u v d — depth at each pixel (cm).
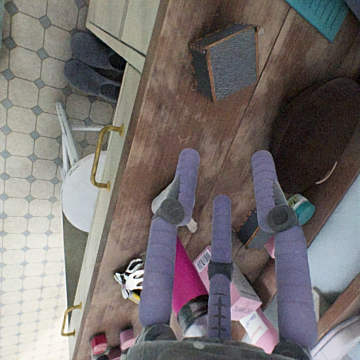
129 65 38.7
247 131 35.5
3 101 89.3
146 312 9.0
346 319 39.9
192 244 43.5
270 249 53.0
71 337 62.5
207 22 25.0
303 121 39.8
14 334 152.0
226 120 32.7
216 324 12.9
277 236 10.8
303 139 42.3
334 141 41.4
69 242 93.0
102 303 40.6
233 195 41.7
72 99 99.5
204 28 25.2
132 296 41.0
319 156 42.7
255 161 14.3
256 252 56.5
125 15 42.7
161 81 26.0
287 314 8.6
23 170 104.8
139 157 29.6
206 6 24.2
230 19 25.9
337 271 48.8
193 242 43.4
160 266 10.0
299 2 28.2
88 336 43.7
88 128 89.1
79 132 107.5
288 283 9.2
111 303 41.7
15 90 89.3
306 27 30.9
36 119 97.2
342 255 48.2
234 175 39.2
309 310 8.5
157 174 32.1
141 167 30.5
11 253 122.4
